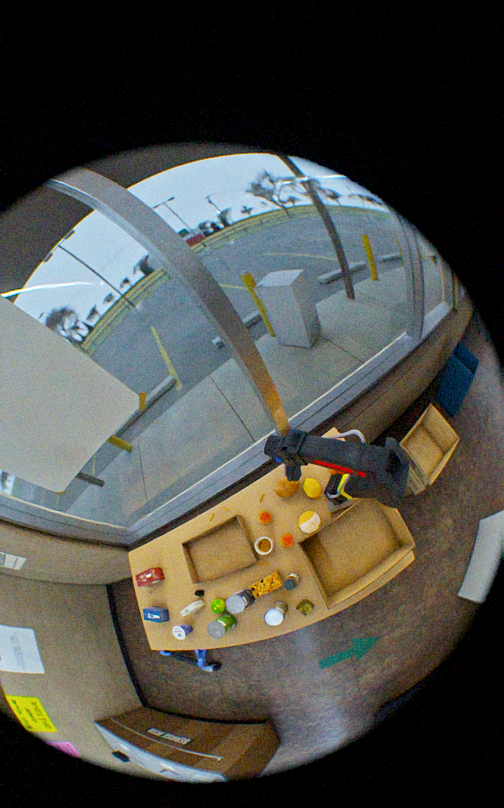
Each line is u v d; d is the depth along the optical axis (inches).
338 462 11.87
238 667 40.96
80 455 22.48
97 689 36.65
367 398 26.35
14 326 8.40
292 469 22.85
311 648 33.10
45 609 50.90
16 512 25.55
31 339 10.24
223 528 31.14
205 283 10.67
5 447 16.41
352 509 20.56
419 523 28.47
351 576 17.21
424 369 23.01
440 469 18.71
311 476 26.12
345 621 31.79
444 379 21.47
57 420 17.52
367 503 19.44
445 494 23.54
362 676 16.24
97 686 38.18
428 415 24.14
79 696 27.22
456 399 18.75
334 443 12.66
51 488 24.99
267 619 18.56
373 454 9.59
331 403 29.68
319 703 17.60
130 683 50.42
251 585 23.82
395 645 15.76
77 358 13.73
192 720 29.00
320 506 23.82
